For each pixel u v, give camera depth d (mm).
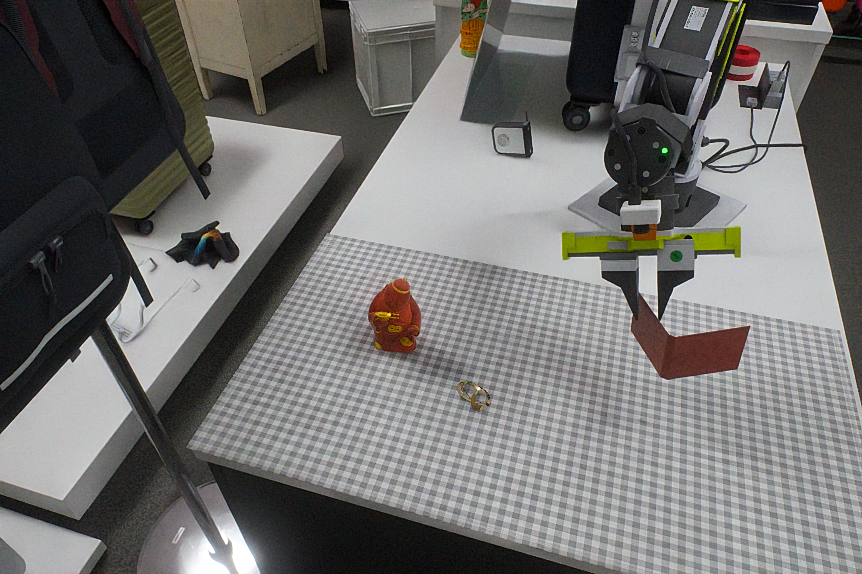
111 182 952
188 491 1328
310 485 712
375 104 3054
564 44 1529
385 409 770
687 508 673
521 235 1008
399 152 1191
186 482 1309
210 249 2108
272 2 2926
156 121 1024
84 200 603
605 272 711
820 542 645
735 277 930
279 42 3055
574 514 670
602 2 1030
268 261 2335
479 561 729
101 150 925
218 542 1502
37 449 1567
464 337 853
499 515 671
